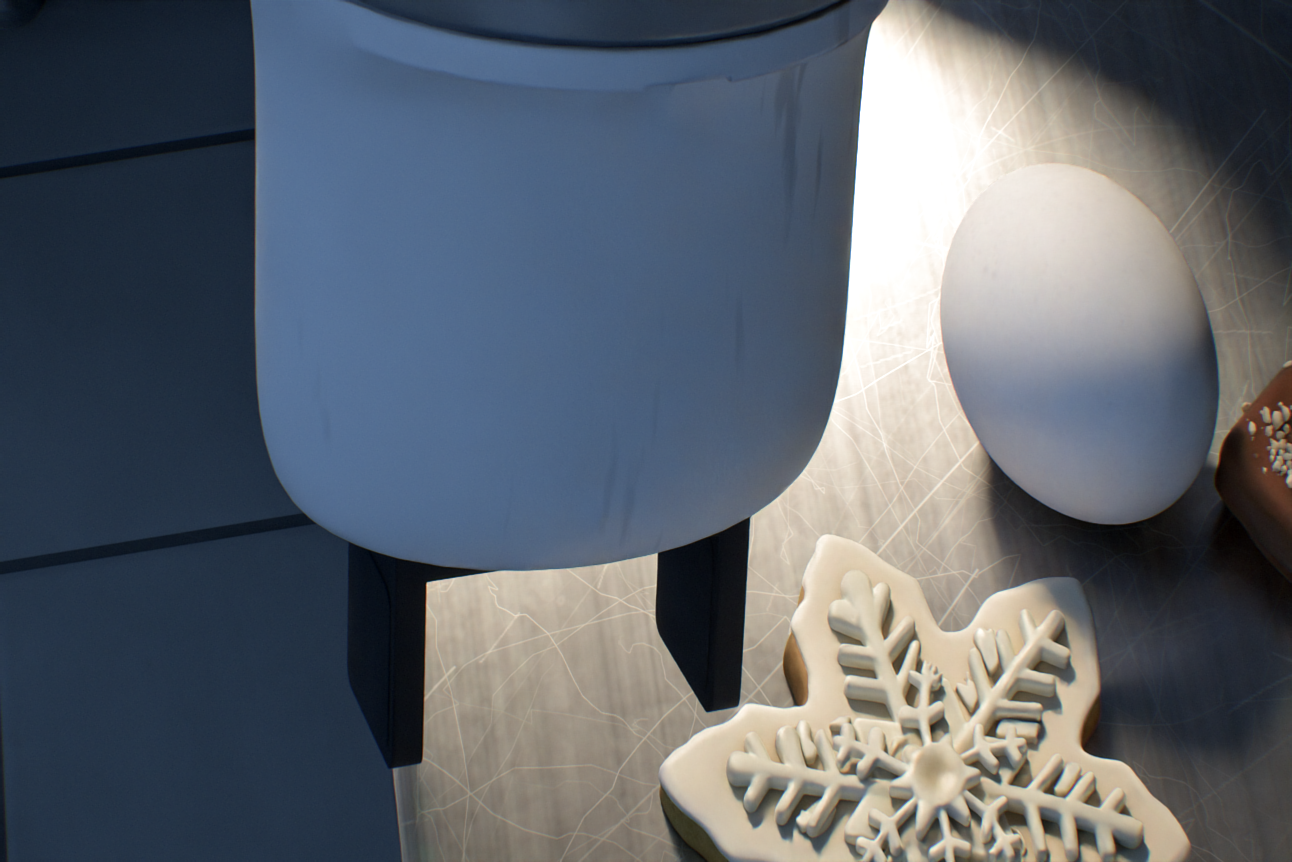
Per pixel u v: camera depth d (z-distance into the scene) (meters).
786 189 0.387
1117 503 0.578
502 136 0.370
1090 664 0.577
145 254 1.782
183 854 1.616
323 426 0.387
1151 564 0.597
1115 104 0.646
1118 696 0.584
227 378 1.746
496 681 0.585
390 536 0.390
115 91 1.834
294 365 0.387
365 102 0.370
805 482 0.604
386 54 0.361
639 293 0.380
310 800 1.631
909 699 0.574
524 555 0.390
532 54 0.356
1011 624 0.581
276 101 0.380
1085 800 0.564
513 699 0.583
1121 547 0.599
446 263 0.375
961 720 0.569
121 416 1.734
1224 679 0.586
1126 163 0.639
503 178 0.372
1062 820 0.560
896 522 0.601
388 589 0.403
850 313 0.622
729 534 0.415
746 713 0.572
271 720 1.651
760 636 0.589
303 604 1.682
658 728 0.581
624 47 0.357
